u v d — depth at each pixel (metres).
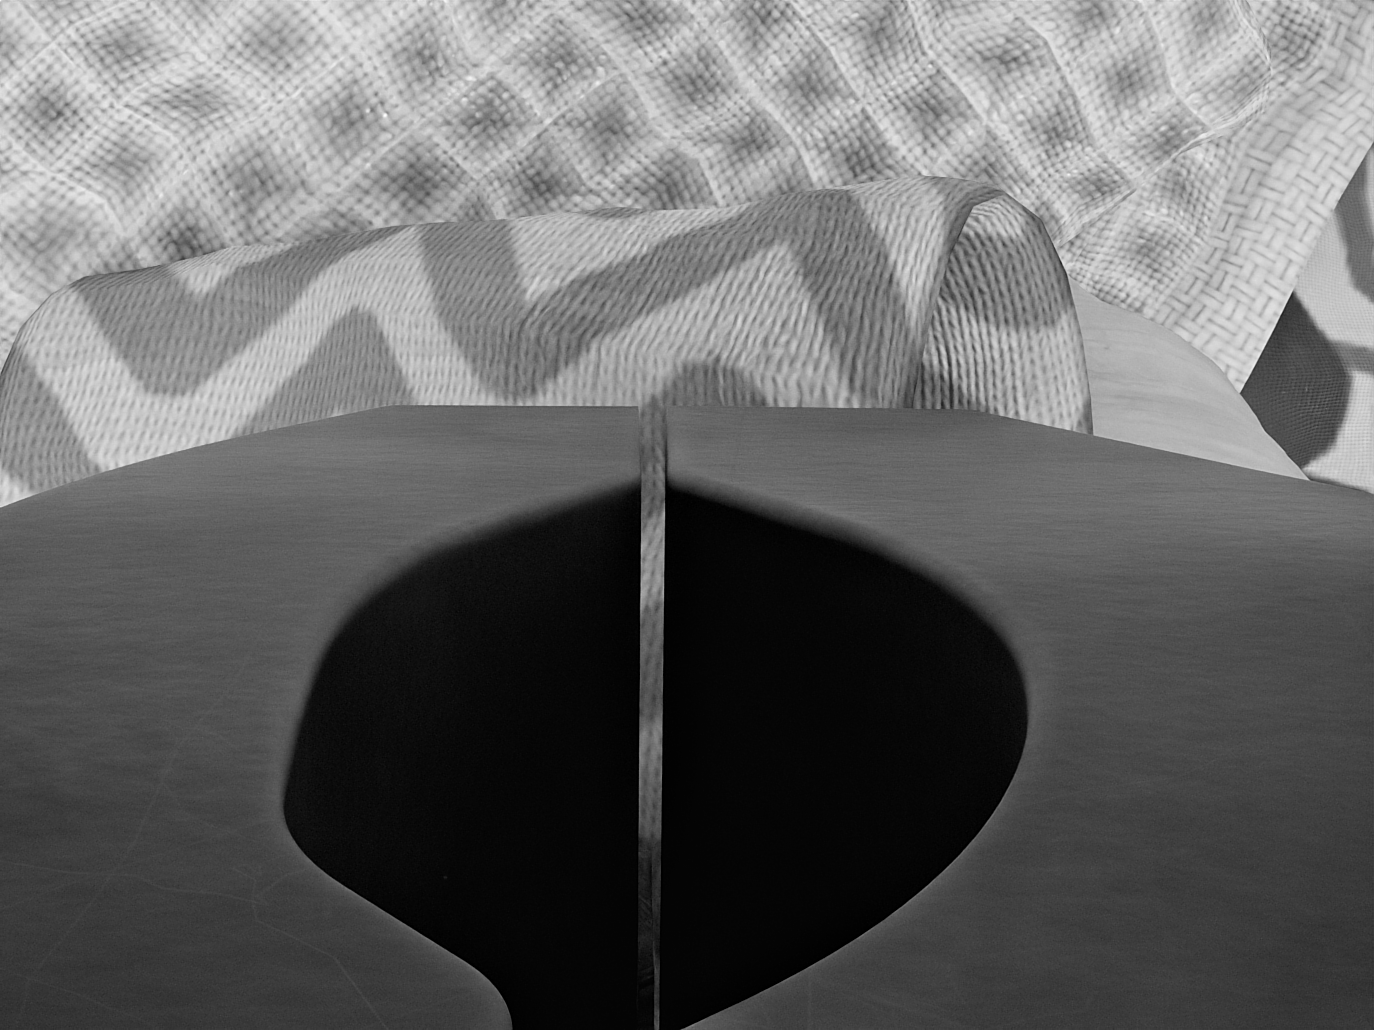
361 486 0.131
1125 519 0.125
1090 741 0.100
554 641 0.130
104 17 0.205
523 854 0.130
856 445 0.145
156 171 0.206
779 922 0.132
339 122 0.208
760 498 0.129
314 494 0.129
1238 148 0.240
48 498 0.127
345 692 0.111
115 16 0.205
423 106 0.210
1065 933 0.089
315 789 0.106
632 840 0.141
